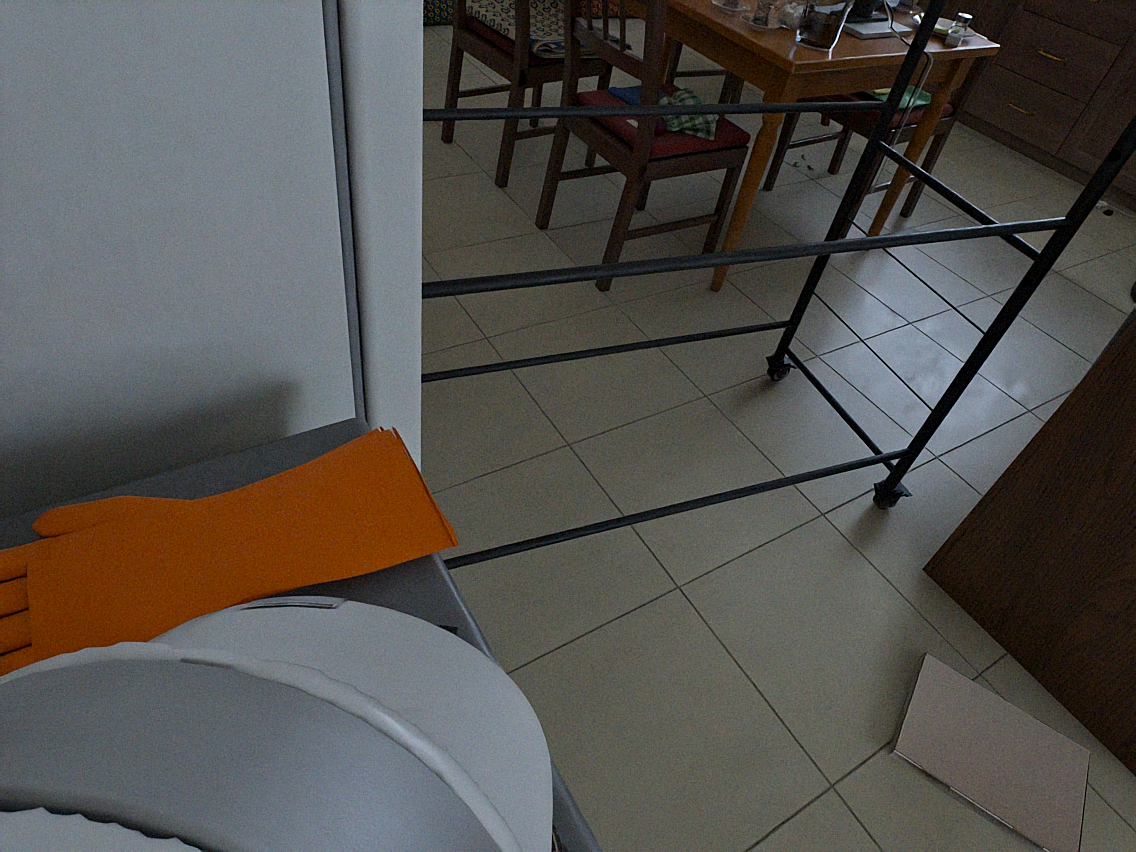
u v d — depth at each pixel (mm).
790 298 2431
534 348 2053
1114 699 1382
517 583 1500
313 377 583
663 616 1493
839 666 1469
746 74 2035
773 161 2920
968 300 2587
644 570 1568
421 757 69
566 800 376
